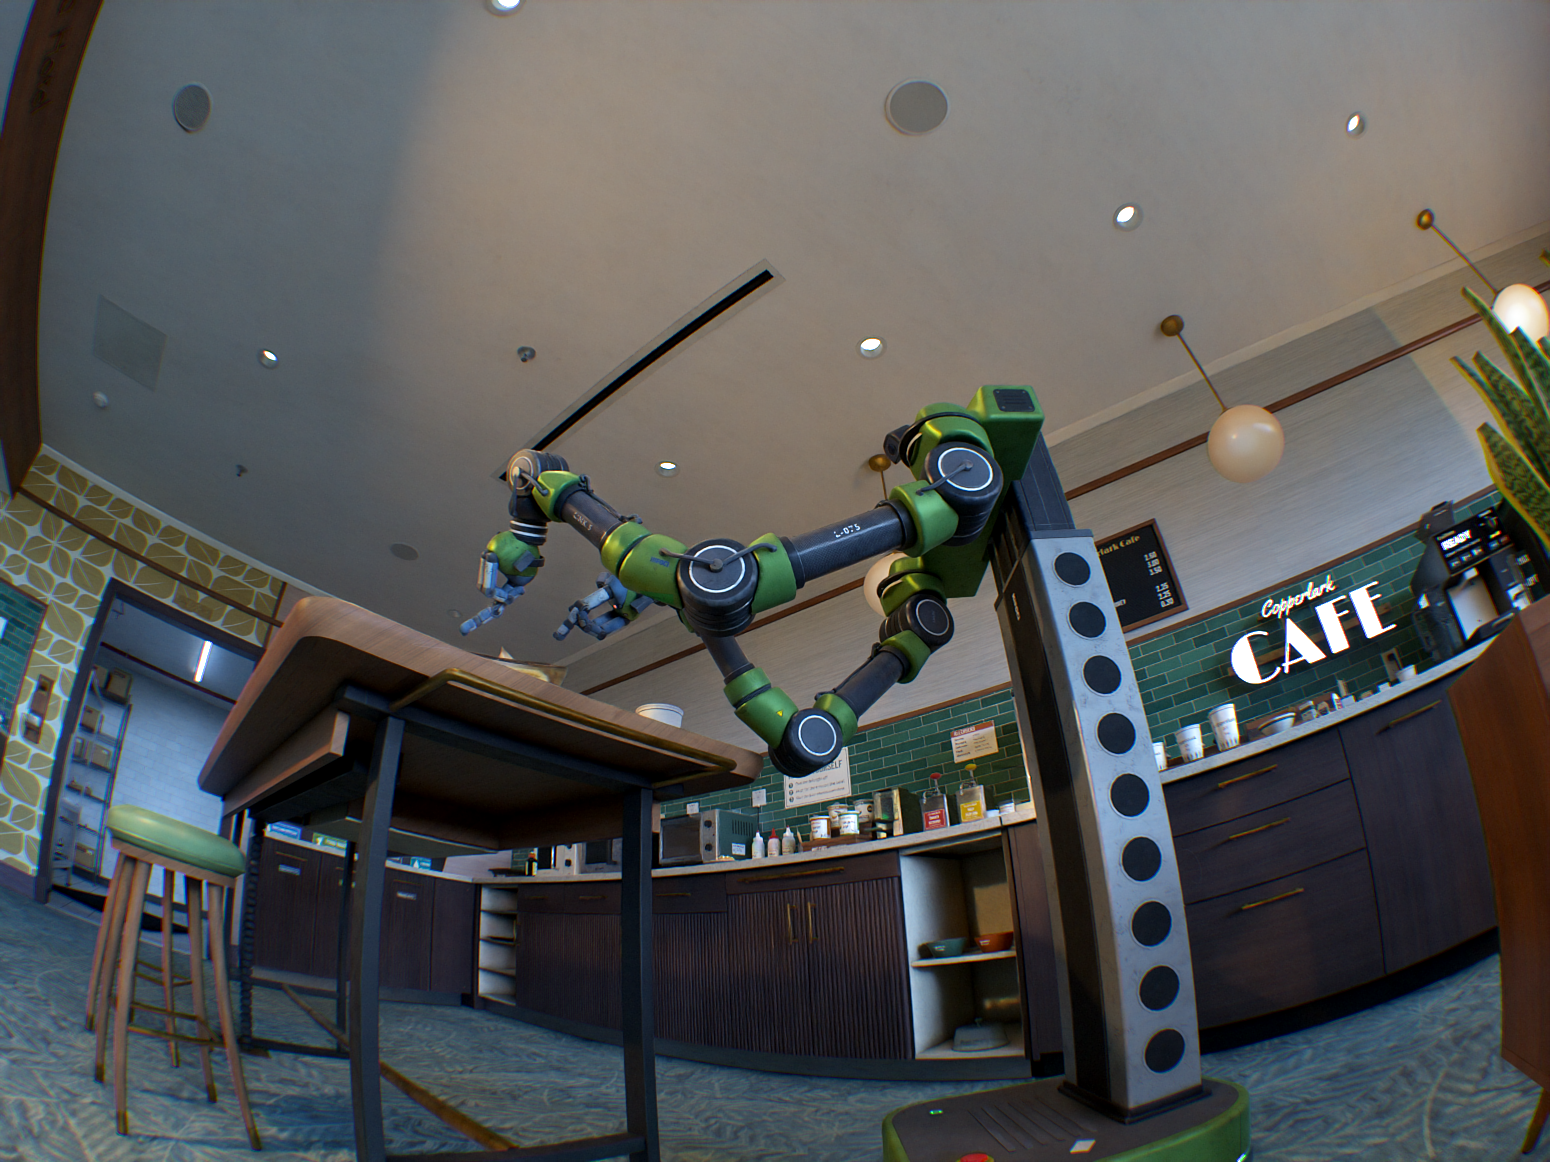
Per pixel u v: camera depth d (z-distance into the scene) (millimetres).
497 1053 2078
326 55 1220
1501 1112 243
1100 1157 467
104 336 1792
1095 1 1288
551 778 1059
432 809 1249
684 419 2906
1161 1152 443
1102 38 1399
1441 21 800
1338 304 2189
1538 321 1132
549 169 1800
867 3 1381
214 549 3327
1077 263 2204
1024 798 2495
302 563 3656
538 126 1654
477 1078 1620
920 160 1864
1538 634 308
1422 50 968
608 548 827
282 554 3545
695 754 878
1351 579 1916
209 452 2644
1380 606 1779
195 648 4197
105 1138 291
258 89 1218
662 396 2773
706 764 992
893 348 2601
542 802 1237
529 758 866
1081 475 2917
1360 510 1968
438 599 4158
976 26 1427
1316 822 1331
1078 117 1670
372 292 2087
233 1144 551
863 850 2177
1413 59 1026
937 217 2061
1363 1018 975
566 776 953
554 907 3128
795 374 2710
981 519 906
